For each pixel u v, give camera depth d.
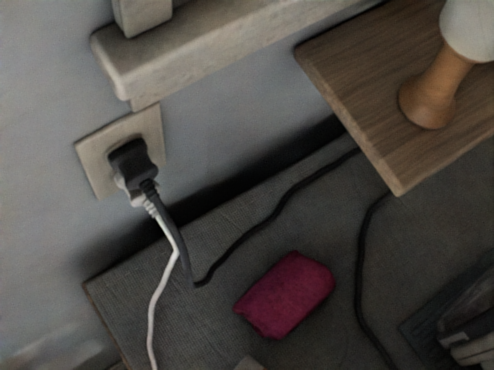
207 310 0.630
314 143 0.794
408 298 0.652
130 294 0.629
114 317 0.618
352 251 0.666
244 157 0.685
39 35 0.322
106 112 0.433
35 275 0.617
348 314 0.641
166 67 0.348
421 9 0.540
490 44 0.378
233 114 0.567
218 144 0.608
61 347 0.942
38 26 0.315
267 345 0.622
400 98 0.497
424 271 0.665
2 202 0.450
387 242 0.673
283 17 0.376
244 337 0.623
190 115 0.517
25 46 0.322
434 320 0.641
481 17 0.360
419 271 0.664
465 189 0.705
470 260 0.674
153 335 0.615
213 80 0.487
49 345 0.889
